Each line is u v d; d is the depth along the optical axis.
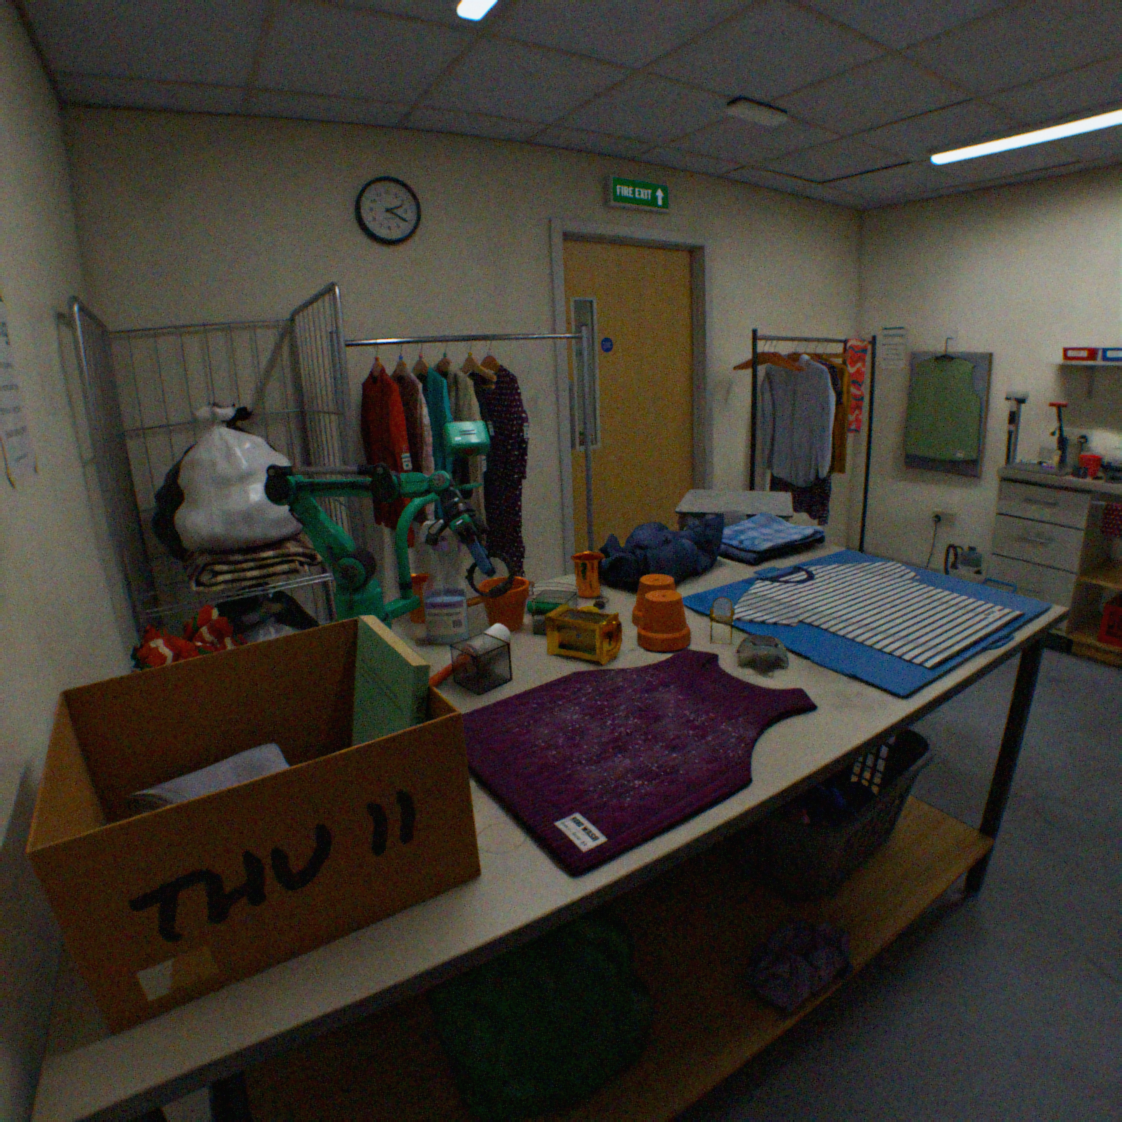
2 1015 0.476
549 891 0.690
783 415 3.637
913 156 2.774
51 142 1.575
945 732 2.394
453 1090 1.038
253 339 2.327
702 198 3.255
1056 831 1.798
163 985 0.525
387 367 2.631
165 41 1.535
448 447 1.337
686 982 1.244
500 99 2.185
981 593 1.463
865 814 1.325
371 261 2.485
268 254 2.275
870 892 1.431
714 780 0.849
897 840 1.591
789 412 3.589
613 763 0.900
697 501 2.555
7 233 1.010
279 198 2.240
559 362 3.032
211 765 0.806
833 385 3.395
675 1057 1.084
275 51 1.672
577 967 0.977
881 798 1.370
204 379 2.269
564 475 3.196
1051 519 2.867
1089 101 2.035
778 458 3.729
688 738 0.950
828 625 1.325
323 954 0.607
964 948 1.448
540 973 0.958
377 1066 1.081
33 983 0.549
